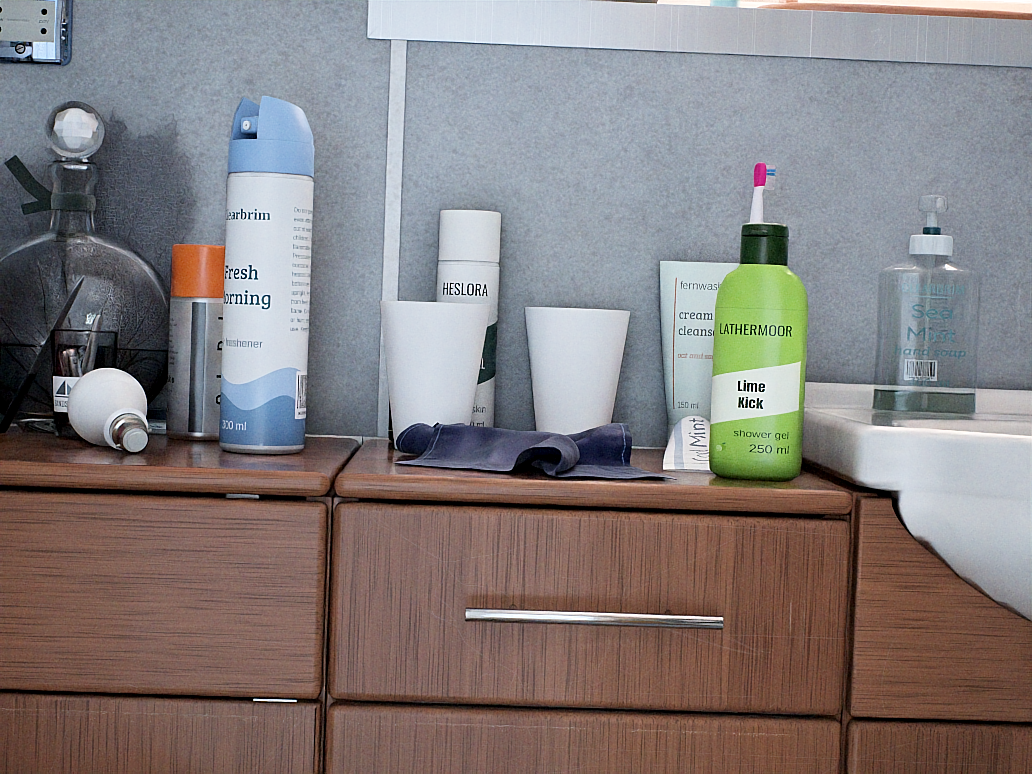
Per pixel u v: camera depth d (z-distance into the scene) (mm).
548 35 1534
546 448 1290
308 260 1338
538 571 1198
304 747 1202
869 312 1554
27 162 1527
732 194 1546
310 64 1531
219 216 1534
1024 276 1557
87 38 1525
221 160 1532
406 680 1198
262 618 1194
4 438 1381
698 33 1537
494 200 1540
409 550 1195
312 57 1531
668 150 1543
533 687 1201
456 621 1198
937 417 1421
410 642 1197
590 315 1450
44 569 1188
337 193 1536
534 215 1542
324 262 1538
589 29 1535
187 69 1528
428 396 1398
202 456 1284
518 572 1197
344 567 1194
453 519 1195
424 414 1401
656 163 1543
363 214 1538
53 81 1525
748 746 1207
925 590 1206
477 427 1329
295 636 1195
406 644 1197
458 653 1198
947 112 1549
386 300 1539
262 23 1528
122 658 1192
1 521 1186
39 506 1186
